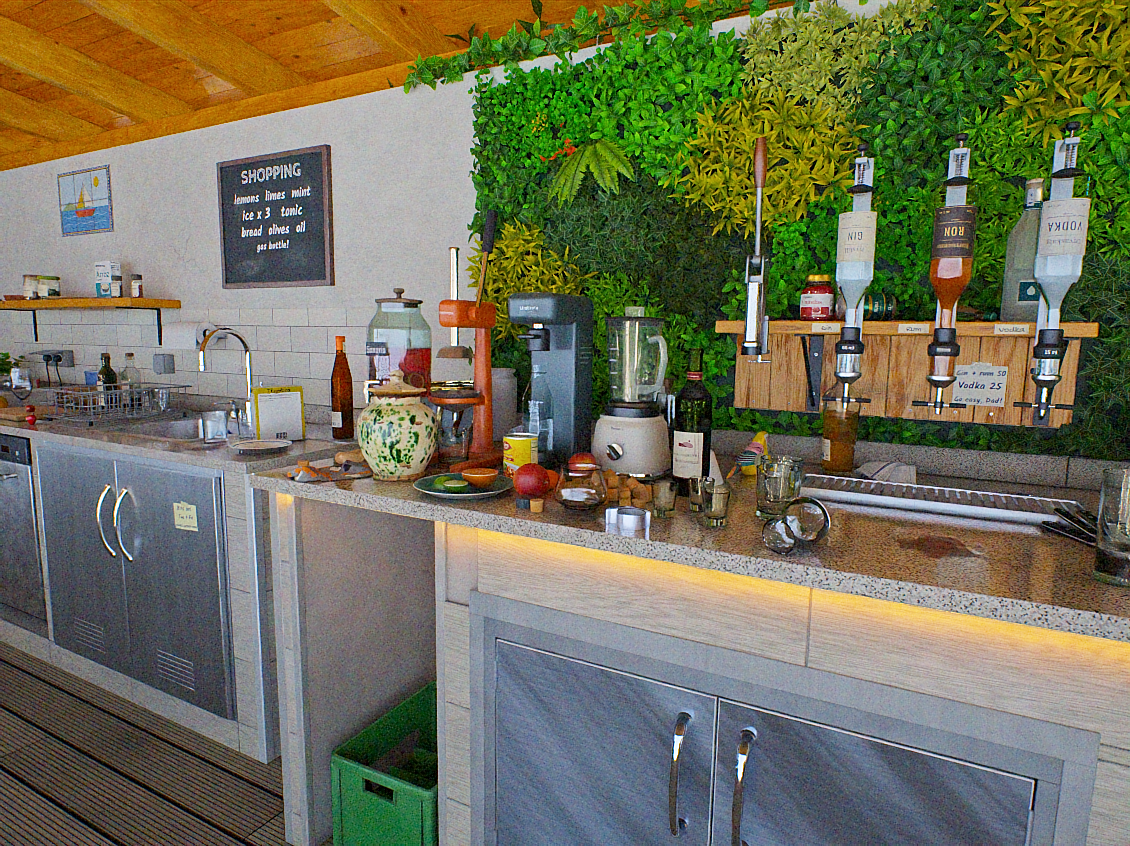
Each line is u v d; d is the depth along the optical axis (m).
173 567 2.036
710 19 1.765
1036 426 1.541
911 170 1.560
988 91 1.506
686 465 1.363
